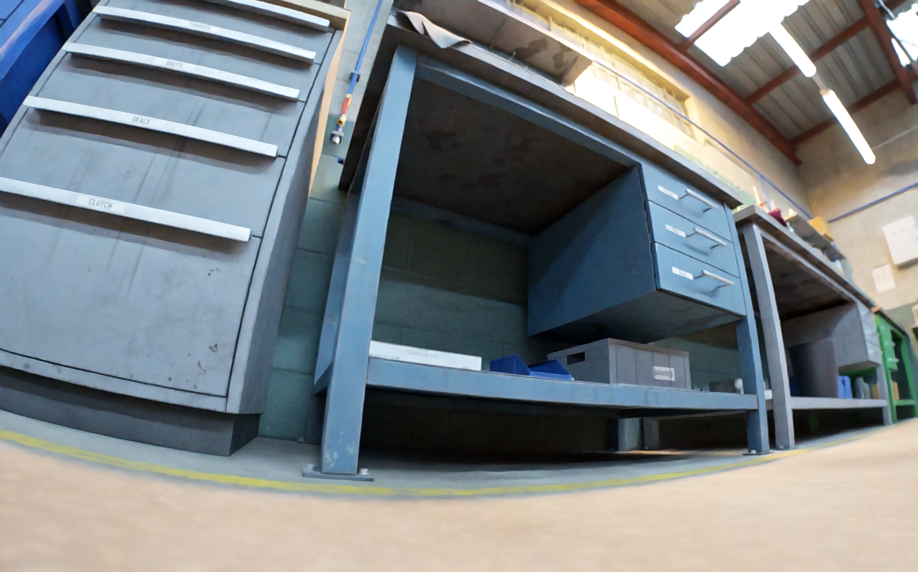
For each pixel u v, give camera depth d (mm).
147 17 580
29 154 454
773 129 3971
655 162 1078
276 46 695
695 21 2942
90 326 458
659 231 966
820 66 3066
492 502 412
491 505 395
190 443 510
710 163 2774
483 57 808
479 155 1127
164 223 521
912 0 1994
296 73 736
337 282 1170
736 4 2599
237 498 296
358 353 550
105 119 507
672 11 2895
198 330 535
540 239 1463
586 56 1934
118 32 575
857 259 3418
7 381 393
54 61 499
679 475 630
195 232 570
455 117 982
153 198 549
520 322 1509
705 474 620
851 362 1872
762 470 596
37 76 551
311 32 783
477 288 1470
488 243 1553
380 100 889
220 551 172
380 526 280
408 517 318
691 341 1973
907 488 258
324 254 1250
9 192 406
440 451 1229
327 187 1318
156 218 516
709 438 1836
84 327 453
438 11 1737
